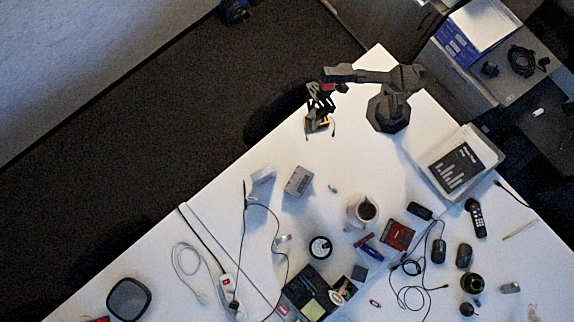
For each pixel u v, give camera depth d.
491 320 1.693
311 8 2.720
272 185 1.779
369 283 1.725
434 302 1.709
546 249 1.735
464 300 1.708
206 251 1.747
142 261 1.744
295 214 1.758
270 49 2.679
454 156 1.725
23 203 2.546
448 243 1.746
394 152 1.793
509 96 1.742
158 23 2.412
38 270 2.479
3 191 2.560
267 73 2.653
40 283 2.467
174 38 2.644
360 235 1.739
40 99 2.257
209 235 1.757
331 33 2.690
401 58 2.330
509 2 1.566
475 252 1.738
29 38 1.854
